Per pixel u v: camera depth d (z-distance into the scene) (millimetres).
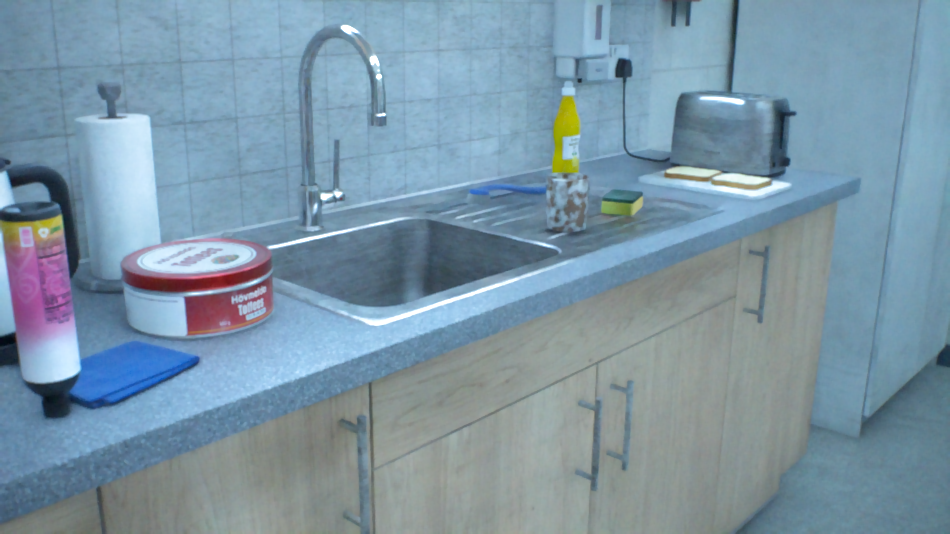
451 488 1275
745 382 1987
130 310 1102
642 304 1576
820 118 2681
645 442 1687
